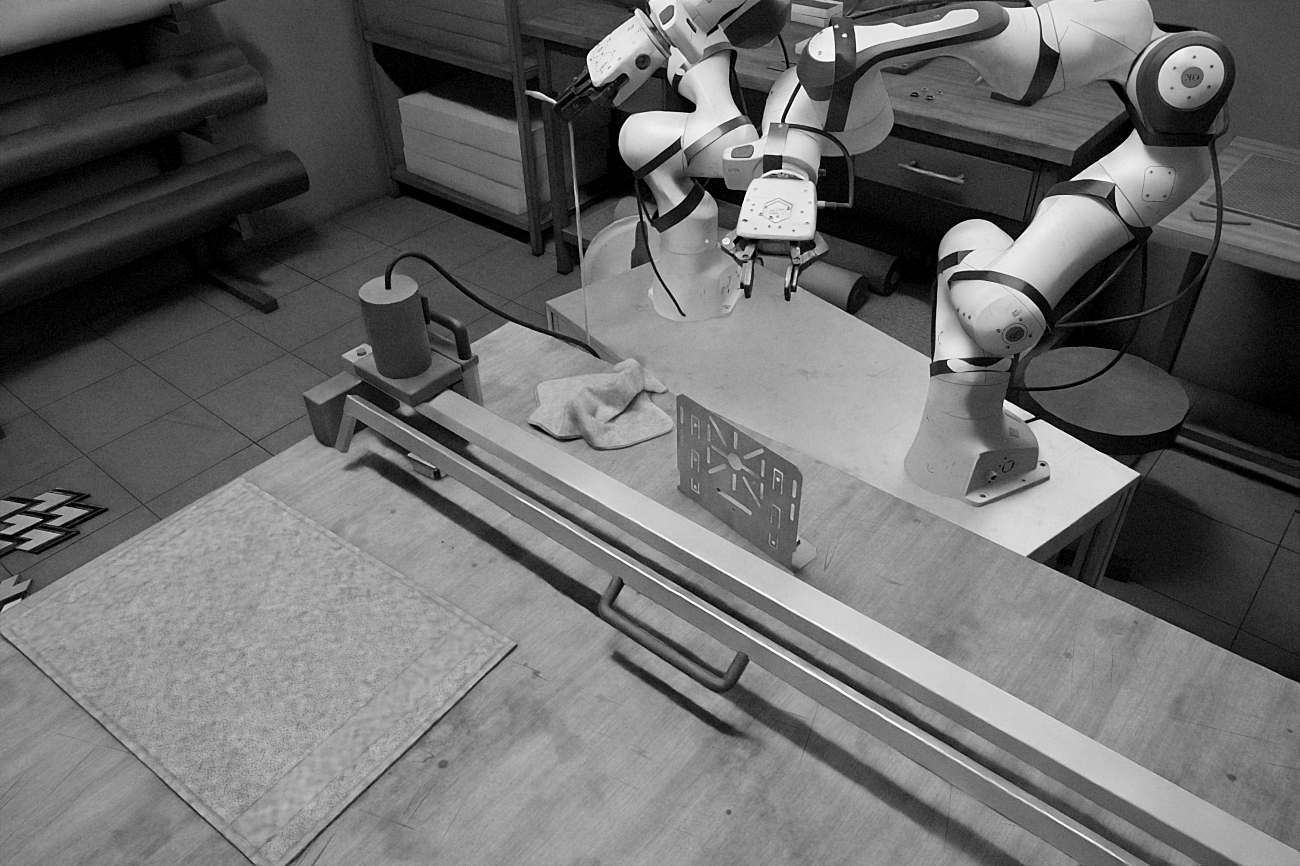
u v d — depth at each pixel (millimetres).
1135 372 2064
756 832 877
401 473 1286
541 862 860
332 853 872
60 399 2940
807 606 955
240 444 2744
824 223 3125
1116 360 1370
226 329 3235
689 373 1783
